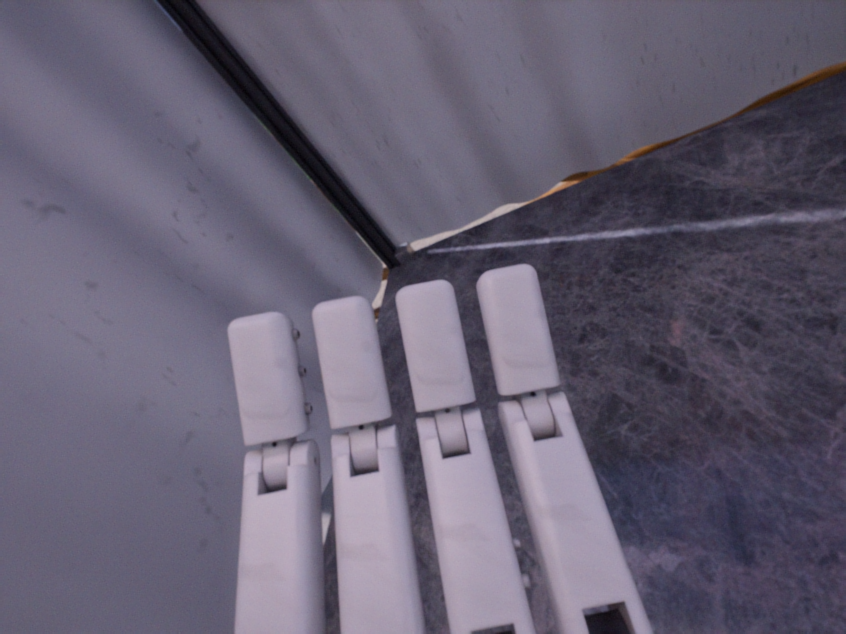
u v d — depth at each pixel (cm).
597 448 43.1
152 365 43.9
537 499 8.6
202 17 57.8
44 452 35.2
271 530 8.8
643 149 99.9
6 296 35.9
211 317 50.5
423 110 66.5
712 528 34.4
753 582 31.2
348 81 64.5
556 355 52.5
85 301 39.9
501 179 73.8
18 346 36.1
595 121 64.2
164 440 44.0
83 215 42.1
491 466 9.1
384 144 71.7
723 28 53.9
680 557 34.3
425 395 9.6
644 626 7.4
